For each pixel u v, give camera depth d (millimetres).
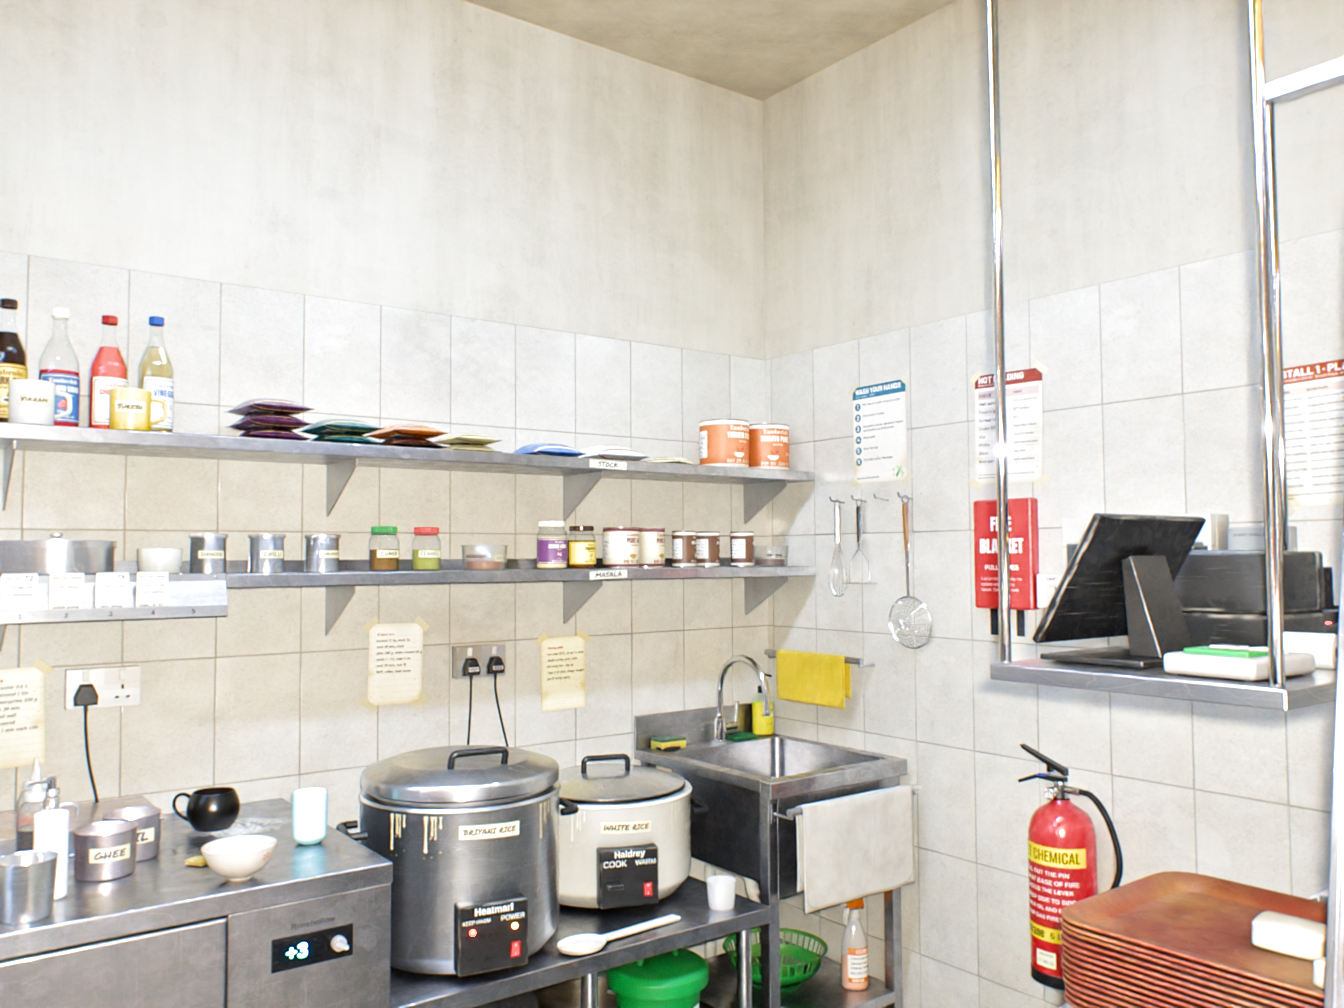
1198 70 2429
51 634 2308
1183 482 2430
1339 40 2193
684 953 2657
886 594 3138
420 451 2567
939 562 2983
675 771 3107
